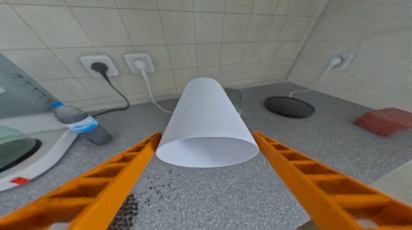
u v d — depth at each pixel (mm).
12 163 255
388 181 528
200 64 525
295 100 544
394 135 371
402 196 506
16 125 305
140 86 509
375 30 439
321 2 501
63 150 316
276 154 78
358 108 505
